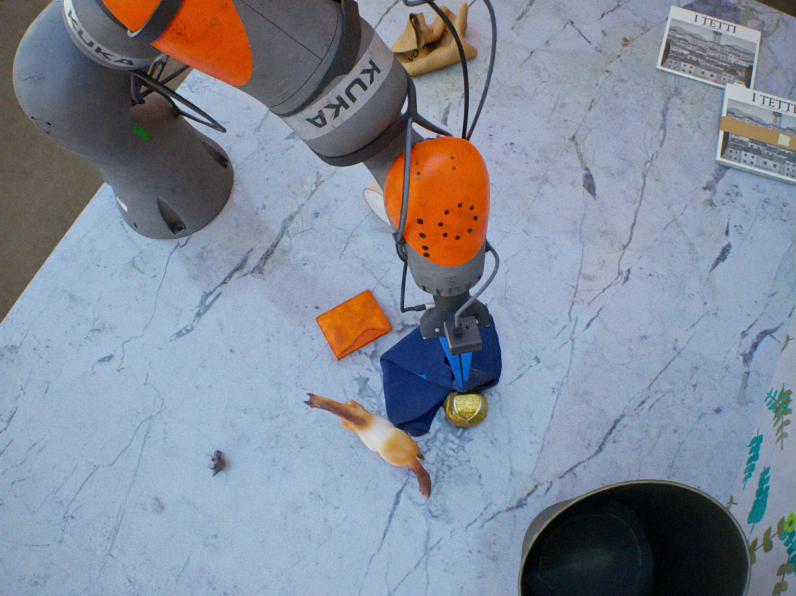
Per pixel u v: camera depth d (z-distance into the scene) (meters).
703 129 1.153
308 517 0.956
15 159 2.297
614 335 1.026
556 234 1.095
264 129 1.211
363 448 0.988
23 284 2.107
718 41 1.217
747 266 1.053
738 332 1.013
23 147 2.314
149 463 0.999
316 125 0.598
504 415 0.992
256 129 1.212
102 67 0.783
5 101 2.404
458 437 0.985
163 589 0.929
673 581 0.757
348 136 0.605
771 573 0.707
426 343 1.024
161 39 0.502
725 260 1.059
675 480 0.939
